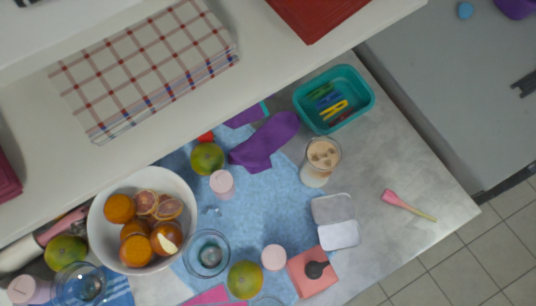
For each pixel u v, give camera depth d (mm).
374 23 707
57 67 624
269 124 1101
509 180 1187
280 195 1040
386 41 1235
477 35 1236
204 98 668
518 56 1213
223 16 715
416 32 1243
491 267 1853
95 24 362
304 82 1142
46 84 678
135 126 654
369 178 1055
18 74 363
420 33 1241
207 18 649
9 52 353
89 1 368
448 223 1019
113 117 600
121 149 643
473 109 1164
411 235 1011
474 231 1900
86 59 628
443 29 1244
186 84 642
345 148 1081
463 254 1870
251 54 692
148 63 625
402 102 1228
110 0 368
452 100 1174
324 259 868
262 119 1109
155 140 647
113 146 645
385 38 1238
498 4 1251
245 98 667
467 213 1026
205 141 1053
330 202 1031
